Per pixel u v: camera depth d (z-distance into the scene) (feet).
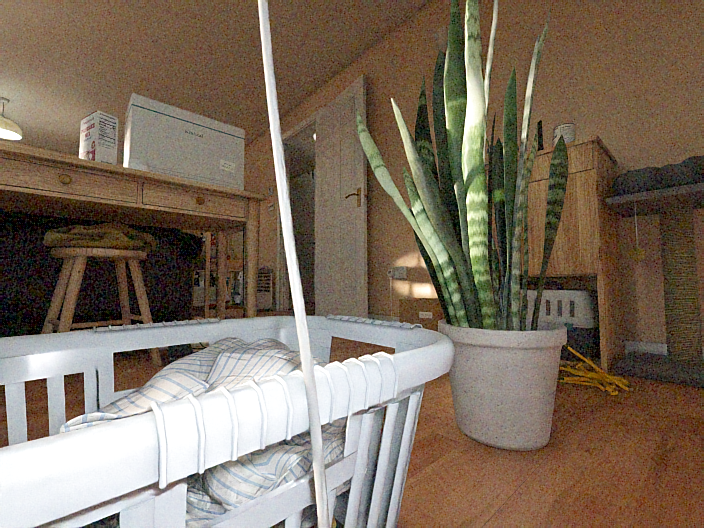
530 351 1.905
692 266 3.688
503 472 1.747
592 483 1.649
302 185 18.725
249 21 7.835
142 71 9.663
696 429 2.249
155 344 1.531
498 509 1.462
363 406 0.754
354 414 0.871
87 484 0.418
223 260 5.806
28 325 4.335
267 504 0.699
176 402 0.522
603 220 3.917
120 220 4.698
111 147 3.896
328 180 9.509
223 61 9.241
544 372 1.936
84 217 4.478
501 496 1.551
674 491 1.584
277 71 9.685
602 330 3.745
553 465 1.813
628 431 2.223
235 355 1.099
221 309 5.757
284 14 7.635
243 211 4.779
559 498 1.535
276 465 0.926
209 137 4.774
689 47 4.147
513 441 1.959
